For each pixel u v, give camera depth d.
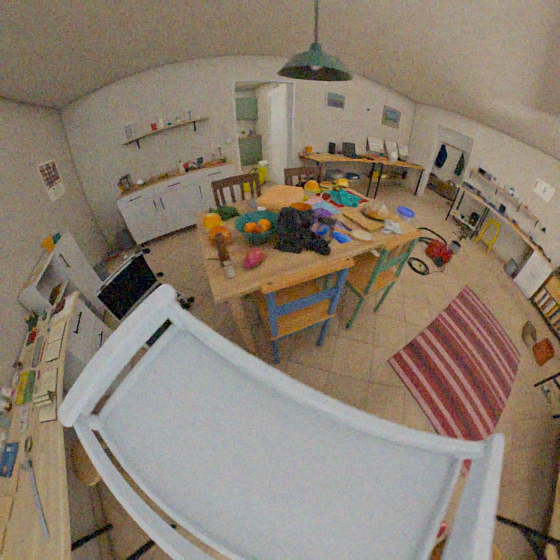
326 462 0.295
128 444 0.264
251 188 1.477
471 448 0.165
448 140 3.318
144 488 0.179
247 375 0.438
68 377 0.618
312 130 2.529
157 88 1.138
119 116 1.125
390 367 1.224
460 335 1.339
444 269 1.952
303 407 0.386
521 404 0.633
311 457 0.305
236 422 0.358
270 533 0.161
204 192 2.177
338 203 1.345
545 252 1.173
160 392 0.385
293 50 1.181
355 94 2.171
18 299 0.415
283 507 0.217
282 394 0.403
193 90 1.410
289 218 0.899
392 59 0.914
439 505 0.133
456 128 2.027
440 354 1.243
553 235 0.925
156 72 0.940
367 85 2.044
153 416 0.338
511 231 1.888
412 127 3.012
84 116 0.772
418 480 0.216
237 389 0.413
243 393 0.407
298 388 0.311
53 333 0.504
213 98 1.621
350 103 2.302
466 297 1.654
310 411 0.380
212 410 0.373
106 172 1.546
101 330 0.934
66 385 0.637
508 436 0.501
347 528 0.159
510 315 1.410
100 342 0.844
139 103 1.163
